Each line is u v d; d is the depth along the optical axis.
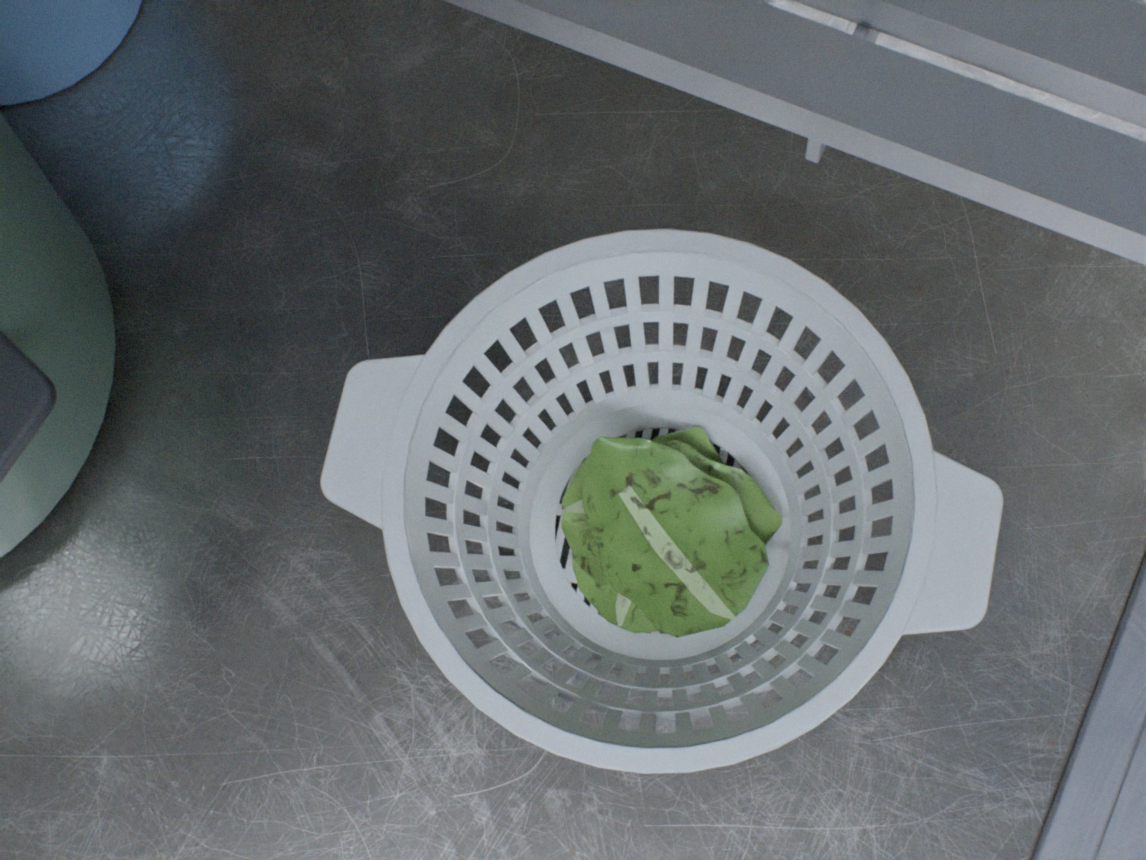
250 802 0.897
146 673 0.919
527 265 0.841
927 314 0.939
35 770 0.910
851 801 0.876
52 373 0.840
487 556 0.866
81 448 0.912
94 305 0.903
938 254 0.948
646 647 0.884
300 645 0.917
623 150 0.977
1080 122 0.430
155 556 0.935
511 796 0.888
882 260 0.949
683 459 0.872
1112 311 0.932
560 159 0.979
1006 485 0.912
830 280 0.948
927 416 0.925
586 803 0.885
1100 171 0.426
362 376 0.832
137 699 0.916
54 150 1.003
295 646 0.917
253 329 0.965
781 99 0.437
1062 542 0.902
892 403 0.813
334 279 0.970
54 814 0.903
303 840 0.890
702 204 0.965
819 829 0.873
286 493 0.939
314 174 0.987
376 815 0.891
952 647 0.892
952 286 0.943
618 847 0.878
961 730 0.881
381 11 1.011
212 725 0.909
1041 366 0.927
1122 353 0.926
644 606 0.853
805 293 0.827
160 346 0.967
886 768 0.879
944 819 0.870
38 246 0.806
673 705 0.895
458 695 0.904
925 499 0.797
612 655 0.880
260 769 0.901
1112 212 0.423
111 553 0.938
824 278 0.949
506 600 0.862
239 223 0.983
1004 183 0.427
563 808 0.885
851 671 0.779
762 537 0.879
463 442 0.858
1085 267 0.940
